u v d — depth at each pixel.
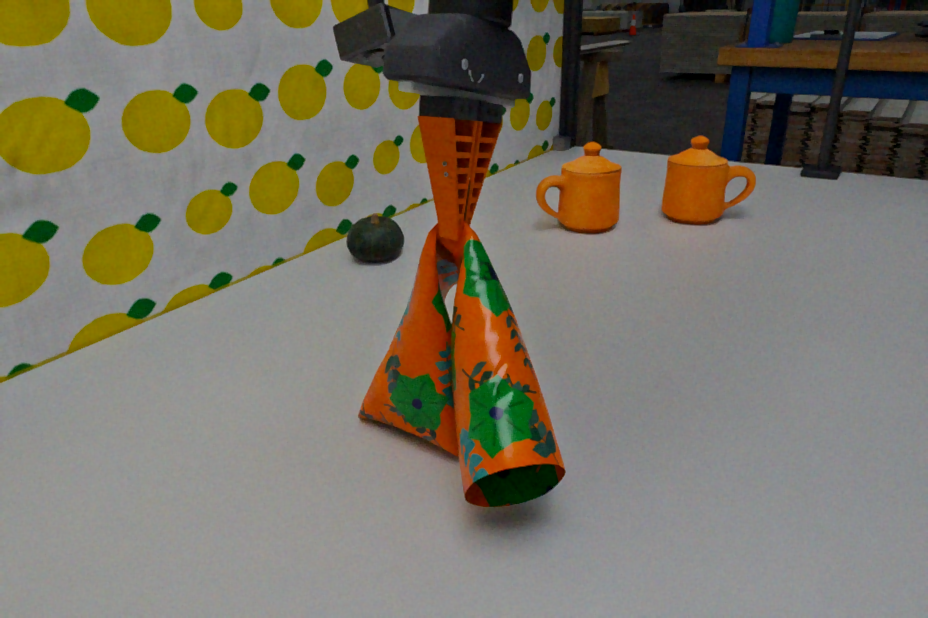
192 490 0.471
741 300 0.742
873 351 0.632
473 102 0.420
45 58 0.586
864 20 7.406
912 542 0.414
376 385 0.511
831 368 0.605
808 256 0.859
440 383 0.474
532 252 0.893
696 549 0.412
